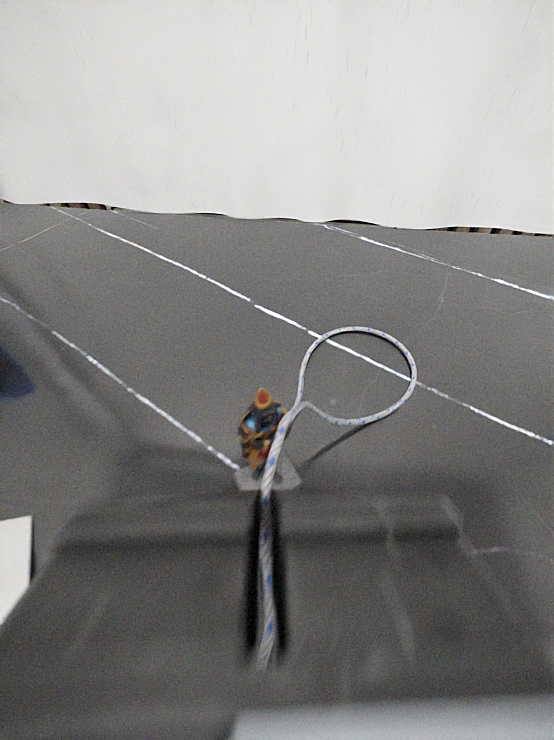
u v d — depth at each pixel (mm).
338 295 335
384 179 395
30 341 285
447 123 342
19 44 337
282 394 253
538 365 278
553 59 310
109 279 346
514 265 377
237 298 329
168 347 283
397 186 396
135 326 300
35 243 389
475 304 330
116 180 423
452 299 334
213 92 343
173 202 436
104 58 327
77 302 320
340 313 317
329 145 370
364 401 250
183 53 325
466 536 190
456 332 303
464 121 341
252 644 52
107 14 303
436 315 318
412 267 371
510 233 639
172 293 332
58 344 283
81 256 373
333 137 364
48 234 403
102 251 381
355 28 301
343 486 208
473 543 188
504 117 345
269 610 114
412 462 219
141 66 331
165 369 267
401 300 332
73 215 436
